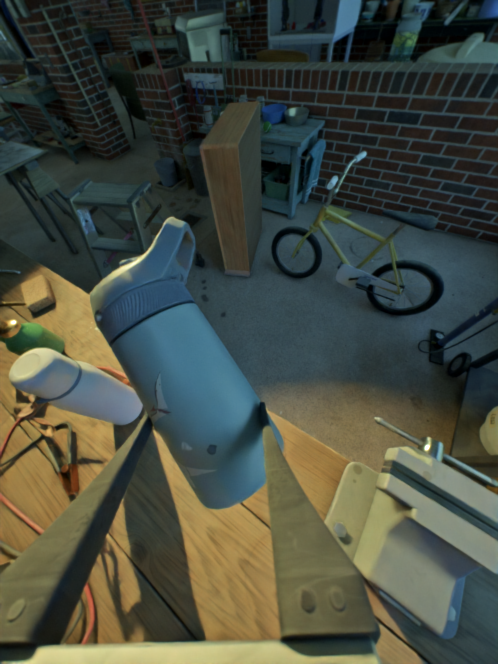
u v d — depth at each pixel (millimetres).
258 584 315
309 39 2616
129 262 139
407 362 1344
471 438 1019
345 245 1908
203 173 2323
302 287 1719
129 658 64
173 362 130
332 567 72
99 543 96
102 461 416
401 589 252
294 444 399
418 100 1431
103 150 3192
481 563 220
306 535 80
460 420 1060
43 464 424
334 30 2460
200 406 129
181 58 2130
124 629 306
